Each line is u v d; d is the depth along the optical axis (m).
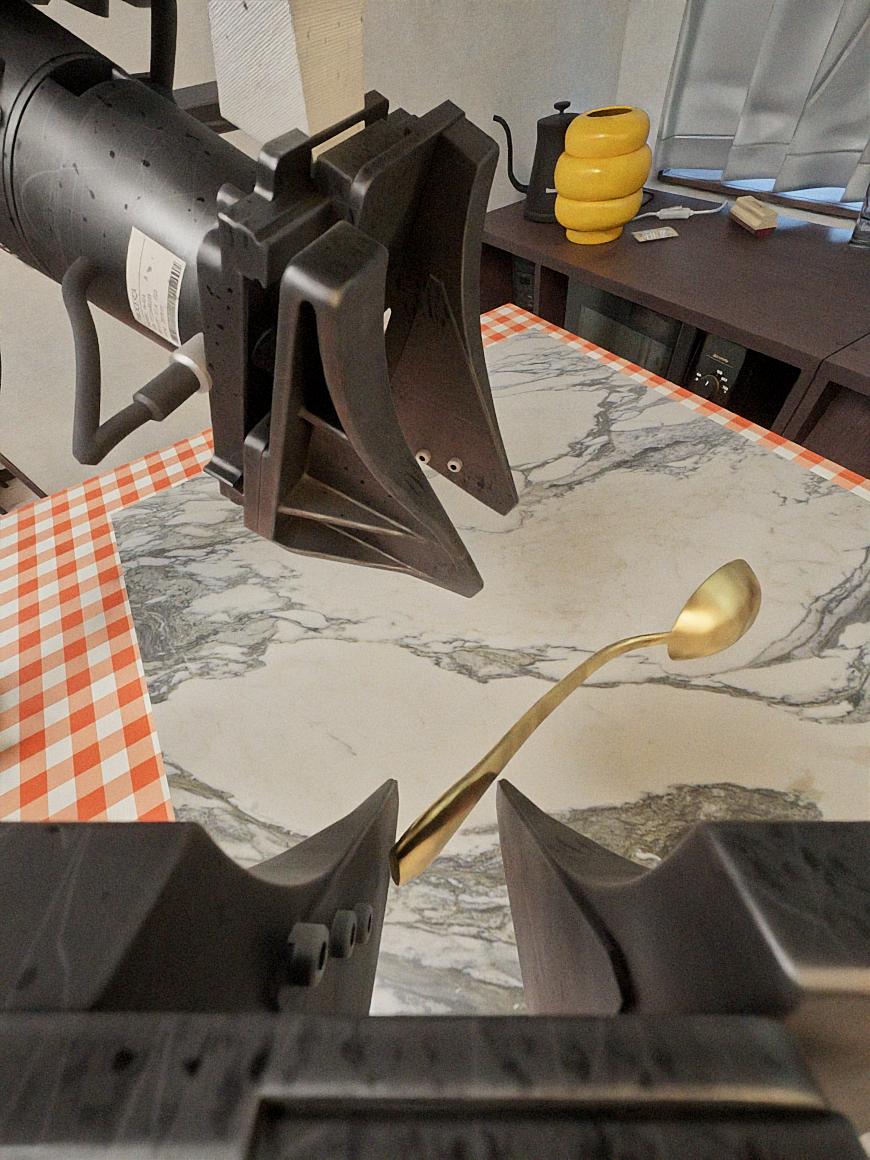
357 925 0.081
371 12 0.805
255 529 0.152
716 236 0.882
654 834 0.310
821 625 0.385
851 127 0.822
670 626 0.401
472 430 0.174
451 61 0.906
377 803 0.110
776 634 0.385
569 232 0.941
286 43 0.078
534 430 0.589
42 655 0.463
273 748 0.376
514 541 0.480
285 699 0.402
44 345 0.865
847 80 0.782
